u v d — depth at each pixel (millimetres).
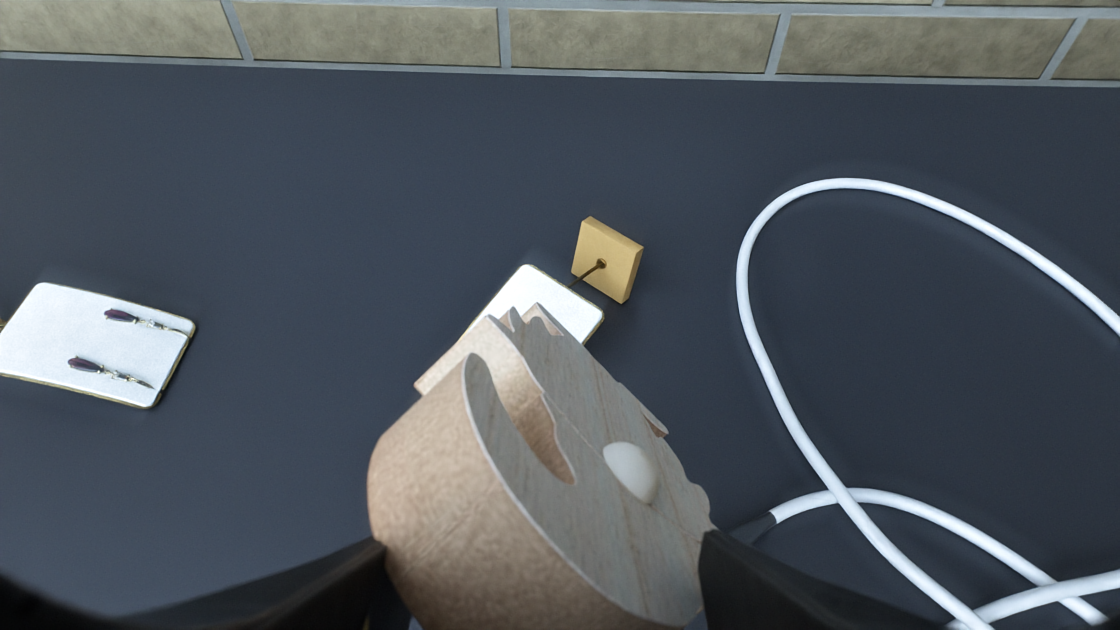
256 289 357
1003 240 370
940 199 394
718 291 355
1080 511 285
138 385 314
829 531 280
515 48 643
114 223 386
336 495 290
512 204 394
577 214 388
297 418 312
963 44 619
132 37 656
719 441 304
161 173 410
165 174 410
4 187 403
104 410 315
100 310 326
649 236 378
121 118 441
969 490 290
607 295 353
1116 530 280
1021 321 342
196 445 304
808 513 284
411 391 320
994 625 259
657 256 369
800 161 414
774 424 309
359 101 451
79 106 448
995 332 339
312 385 322
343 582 95
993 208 389
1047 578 263
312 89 459
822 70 645
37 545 278
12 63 477
